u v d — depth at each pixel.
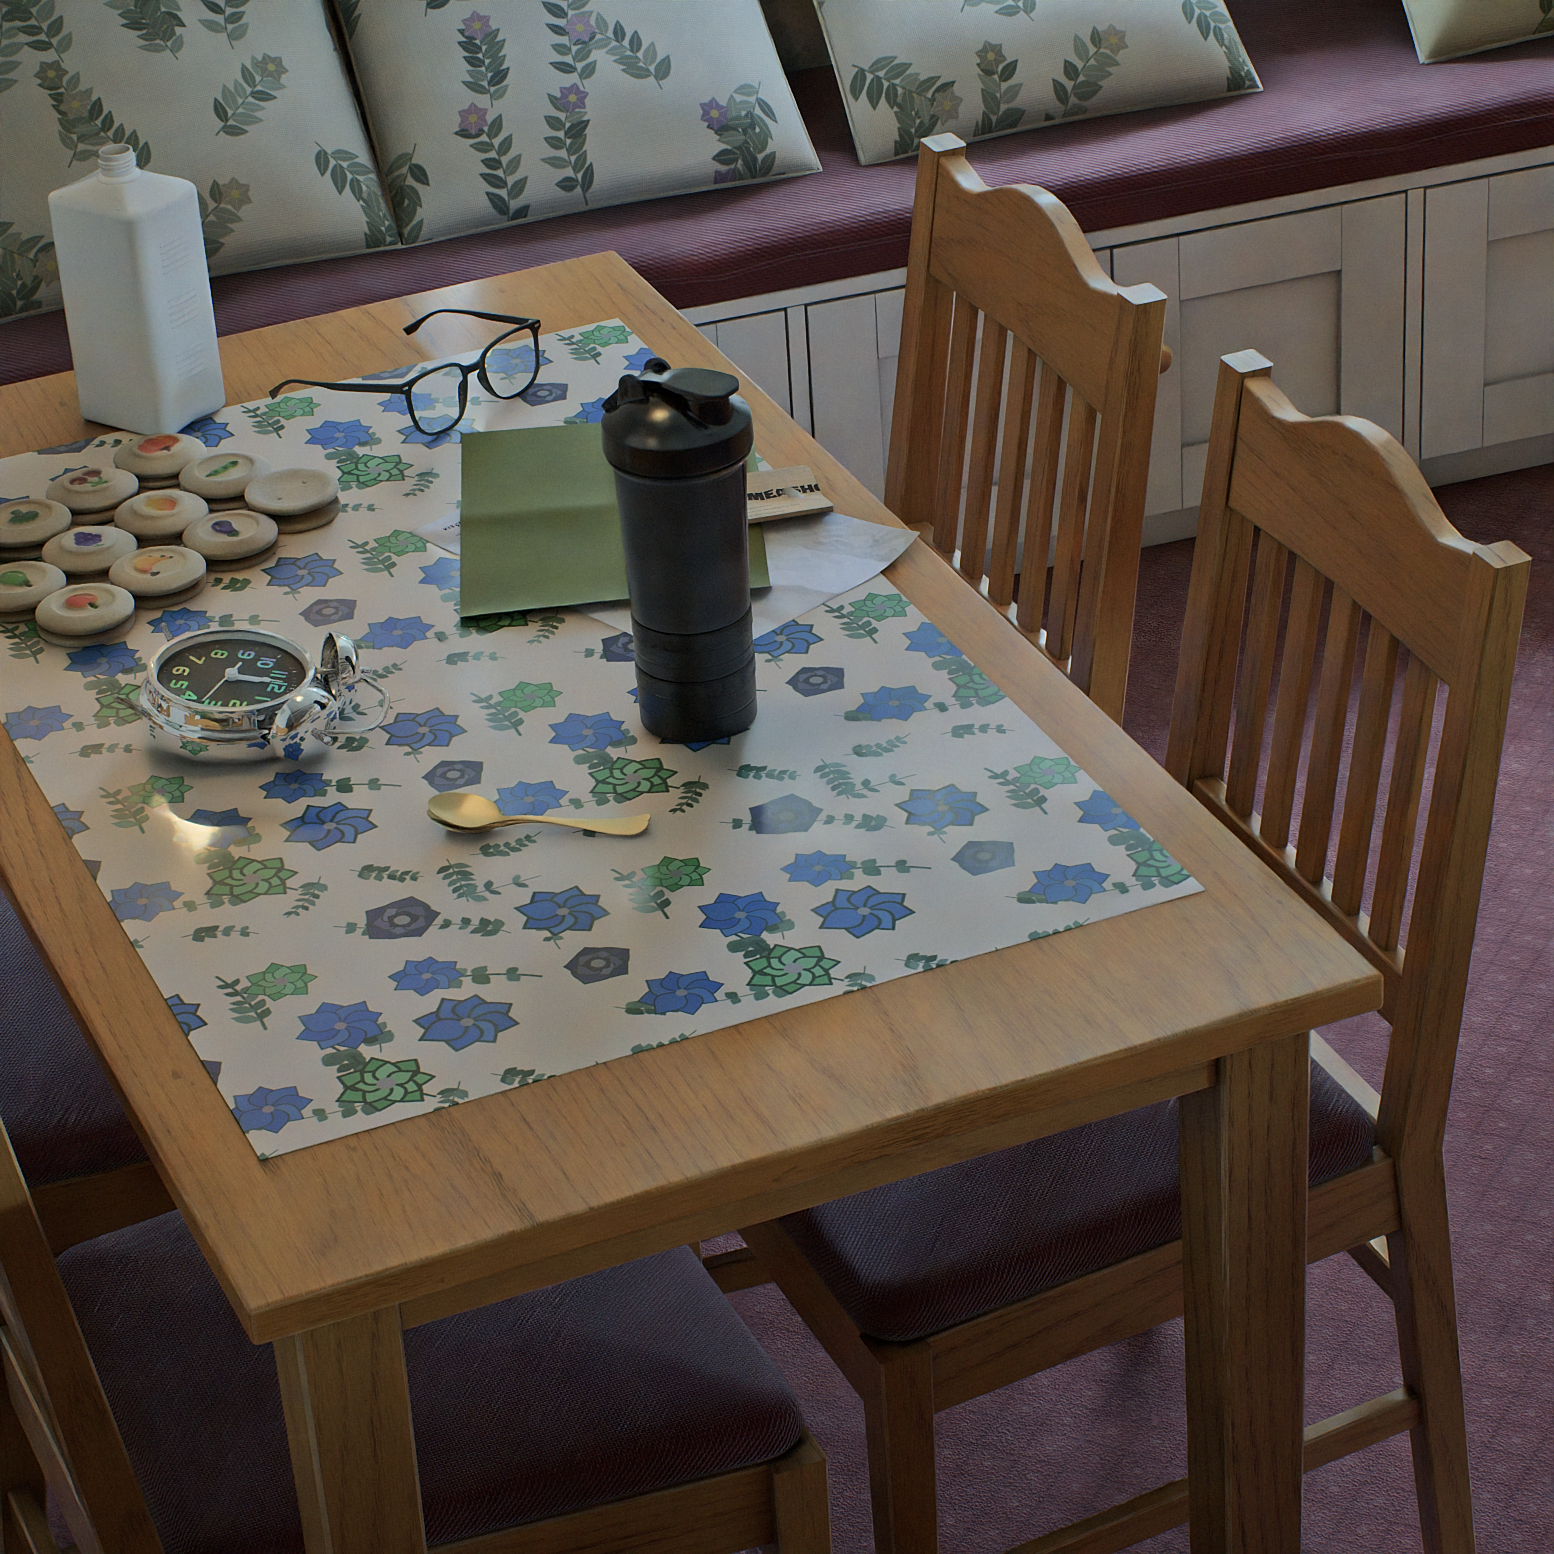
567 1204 2.360
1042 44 4.368
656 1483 2.650
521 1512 2.628
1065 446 4.430
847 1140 2.405
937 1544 2.840
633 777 2.749
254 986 2.565
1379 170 4.396
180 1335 2.747
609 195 4.276
